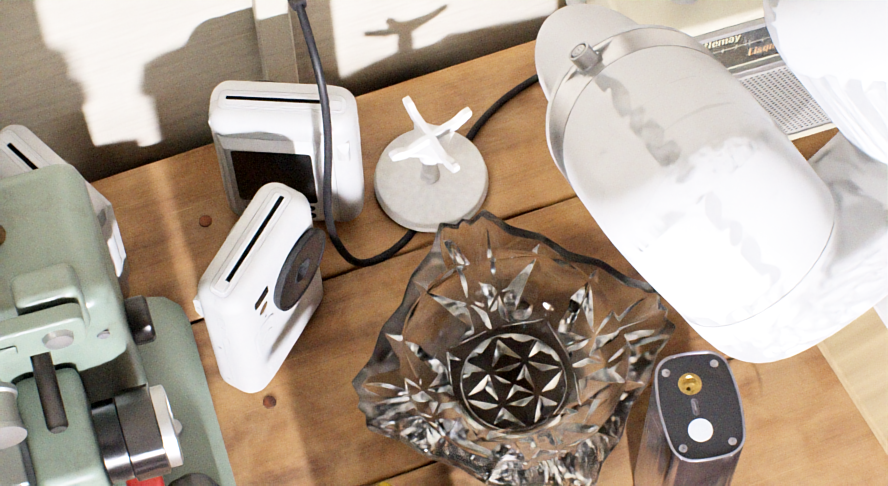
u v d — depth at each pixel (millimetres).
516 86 1355
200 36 1265
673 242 789
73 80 1256
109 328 1070
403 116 1352
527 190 1328
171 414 1119
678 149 785
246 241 1177
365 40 1334
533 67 1366
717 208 784
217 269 1171
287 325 1248
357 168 1265
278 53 1290
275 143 1225
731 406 1104
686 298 815
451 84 1362
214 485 1182
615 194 797
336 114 1212
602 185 805
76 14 1200
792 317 821
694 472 1104
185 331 1242
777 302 816
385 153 1326
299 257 1198
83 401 1077
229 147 1229
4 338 1000
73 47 1227
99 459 1064
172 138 1353
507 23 1376
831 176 854
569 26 890
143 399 1084
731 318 823
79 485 1060
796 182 800
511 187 1329
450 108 1354
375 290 1299
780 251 803
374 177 1325
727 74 833
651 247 794
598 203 808
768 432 1257
